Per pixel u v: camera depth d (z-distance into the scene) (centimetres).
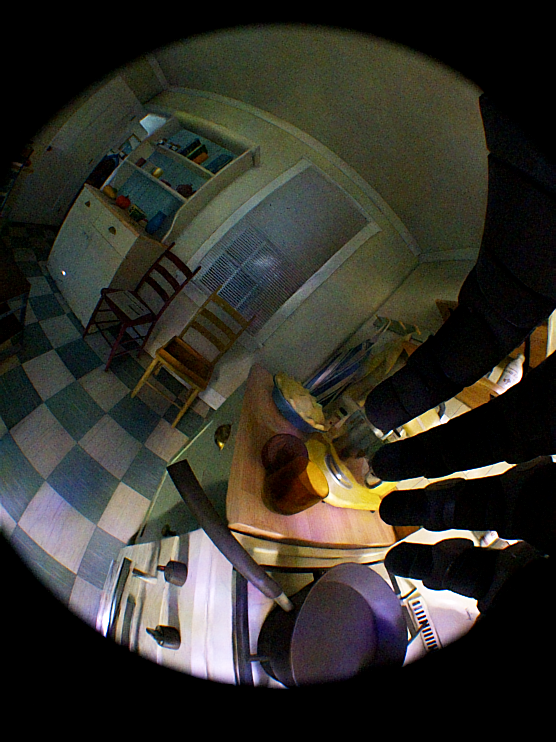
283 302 153.7
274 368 170.5
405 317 121.1
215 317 137.1
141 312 110.7
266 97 61.5
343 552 24.0
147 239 95.7
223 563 12.5
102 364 99.7
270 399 58.2
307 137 100.1
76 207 62.9
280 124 93.5
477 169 31.3
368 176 109.3
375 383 96.5
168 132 75.3
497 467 26.8
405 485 51.5
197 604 6.3
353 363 126.5
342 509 35.1
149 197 108.1
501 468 25.3
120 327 140.3
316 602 9.8
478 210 54.6
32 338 48.5
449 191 63.2
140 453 83.4
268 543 19.0
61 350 70.3
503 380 32.5
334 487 35.3
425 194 82.9
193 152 86.2
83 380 77.8
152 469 82.0
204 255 134.2
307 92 45.9
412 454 7.1
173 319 149.1
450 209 75.2
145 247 102.3
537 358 25.7
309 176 116.0
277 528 20.8
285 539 20.7
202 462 47.2
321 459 42.6
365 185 120.4
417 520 6.0
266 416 47.8
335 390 128.6
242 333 157.0
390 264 149.0
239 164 99.0
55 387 55.6
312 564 19.4
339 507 35.2
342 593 12.1
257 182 118.7
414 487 48.1
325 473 38.1
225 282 150.1
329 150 105.0
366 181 116.8
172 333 152.7
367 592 12.2
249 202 123.3
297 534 21.7
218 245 131.4
